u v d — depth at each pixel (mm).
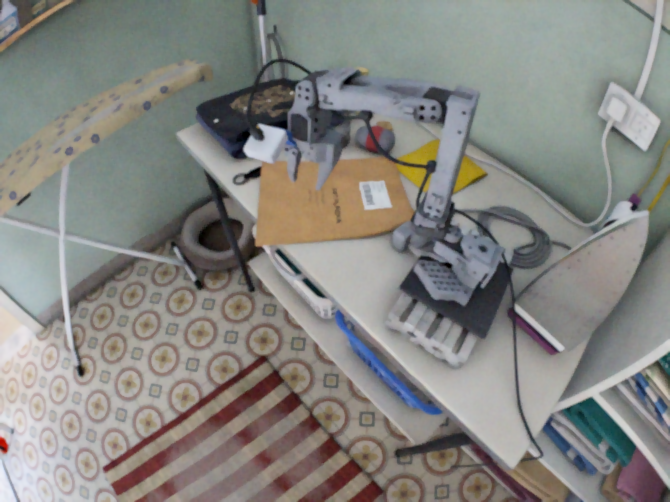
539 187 645
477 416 365
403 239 495
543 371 395
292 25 948
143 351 1201
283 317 1322
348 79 316
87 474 840
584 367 471
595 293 293
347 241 534
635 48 277
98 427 978
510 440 341
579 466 549
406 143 710
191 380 1145
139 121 1072
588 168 516
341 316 891
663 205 391
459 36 574
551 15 382
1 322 1190
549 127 544
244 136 634
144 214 1370
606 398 373
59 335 1202
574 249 312
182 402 1089
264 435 1033
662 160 353
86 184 1053
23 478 697
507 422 356
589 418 489
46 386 1036
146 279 1417
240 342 1251
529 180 658
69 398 1027
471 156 684
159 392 1104
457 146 278
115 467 884
